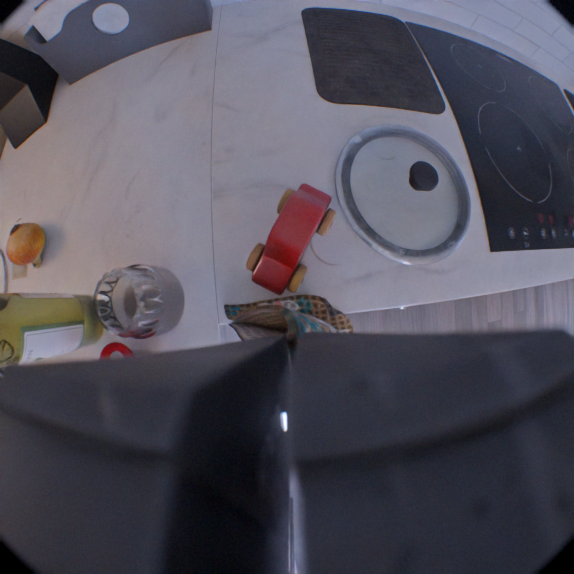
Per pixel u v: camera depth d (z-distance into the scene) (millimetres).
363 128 311
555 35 189
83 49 253
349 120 312
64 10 152
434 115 312
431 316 1203
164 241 307
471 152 305
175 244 306
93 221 309
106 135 315
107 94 319
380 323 1204
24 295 177
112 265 306
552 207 301
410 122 311
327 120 312
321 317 296
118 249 307
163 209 308
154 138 313
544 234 298
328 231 305
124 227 308
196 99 315
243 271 305
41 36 176
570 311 1190
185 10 259
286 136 311
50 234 309
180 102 315
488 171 303
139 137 313
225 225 307
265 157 310
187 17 277
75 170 313
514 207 301
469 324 1199
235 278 304
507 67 315
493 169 304
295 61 317
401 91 308
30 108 273
